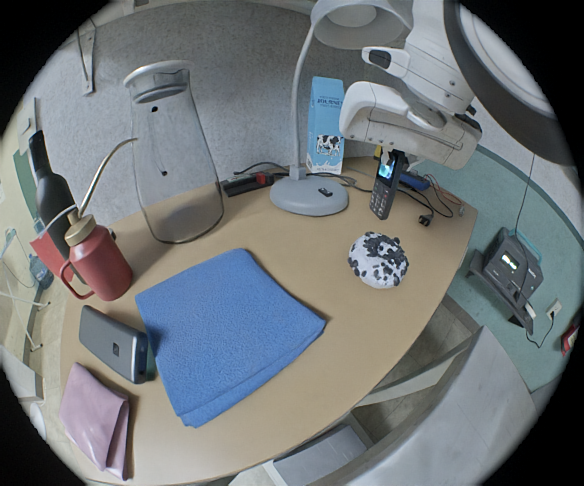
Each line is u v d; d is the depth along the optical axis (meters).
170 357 0.130
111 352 0.110
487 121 0.370
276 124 0.435
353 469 0.062
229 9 0.153
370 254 0.196
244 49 0.256
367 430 0.545
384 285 0.185
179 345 0.140
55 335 0.646
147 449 0.066
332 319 0.177
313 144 0.425
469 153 0.147
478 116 0.402
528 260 0.312
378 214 0.310
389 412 0.592
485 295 0.690
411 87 0.114
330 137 0.408
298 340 0.148
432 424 0.063
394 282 0.184
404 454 0.053
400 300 0.188
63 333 0.121
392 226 0.297
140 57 0.152
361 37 0.138
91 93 0.133
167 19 0.110
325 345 0.157
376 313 0.179
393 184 0.256
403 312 0.176
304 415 0.111
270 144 0.465
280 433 0.100
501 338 0.558
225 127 0.374
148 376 0.122
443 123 0.136
